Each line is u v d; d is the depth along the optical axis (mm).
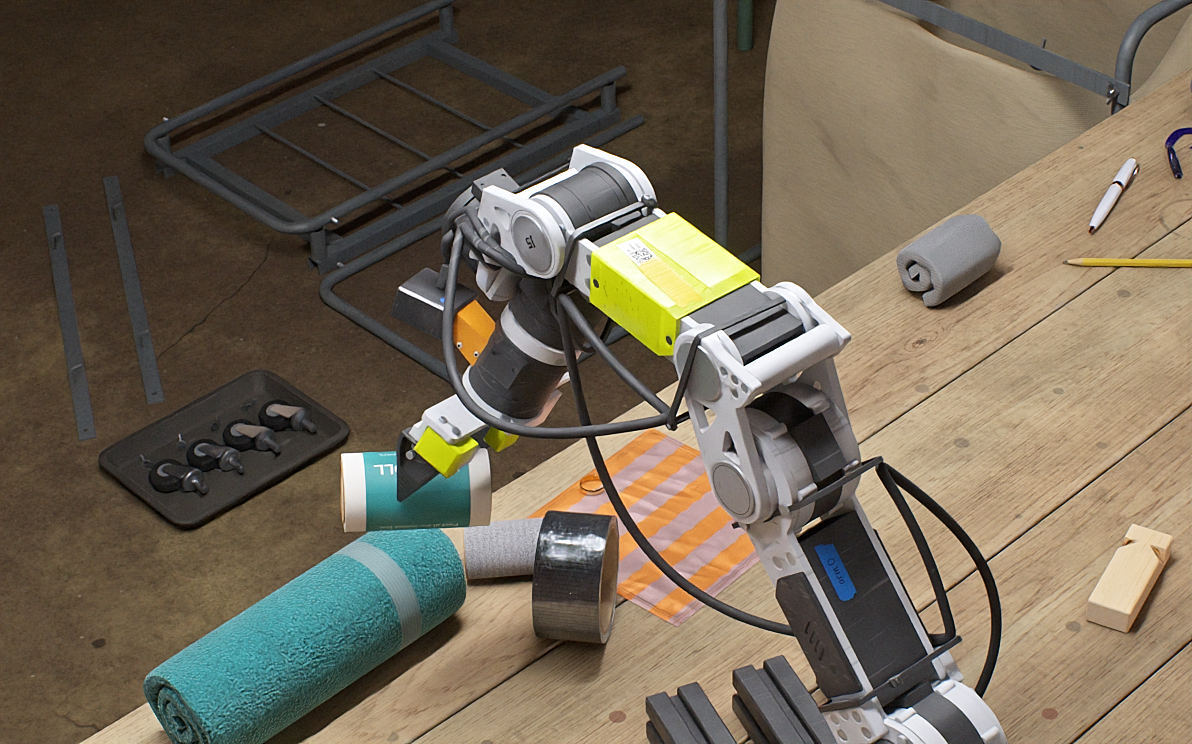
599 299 1403
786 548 1363
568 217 1409
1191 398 1943
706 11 4283
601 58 4151
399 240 3661
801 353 1328
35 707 2867
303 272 3632
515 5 4329
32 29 4338
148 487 3207
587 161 1475
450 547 1716
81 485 3222
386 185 3653
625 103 4018
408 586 1689
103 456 3225
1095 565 1778
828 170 2996
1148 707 1652
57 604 3022
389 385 3385
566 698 1685
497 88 4070
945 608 1381
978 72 2717
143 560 3089
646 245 1395
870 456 1897
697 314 1353
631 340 3453
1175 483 1854
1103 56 3124
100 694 2883
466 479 1573
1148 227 2157
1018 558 1789
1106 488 1852
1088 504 1837
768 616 1748
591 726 1661
